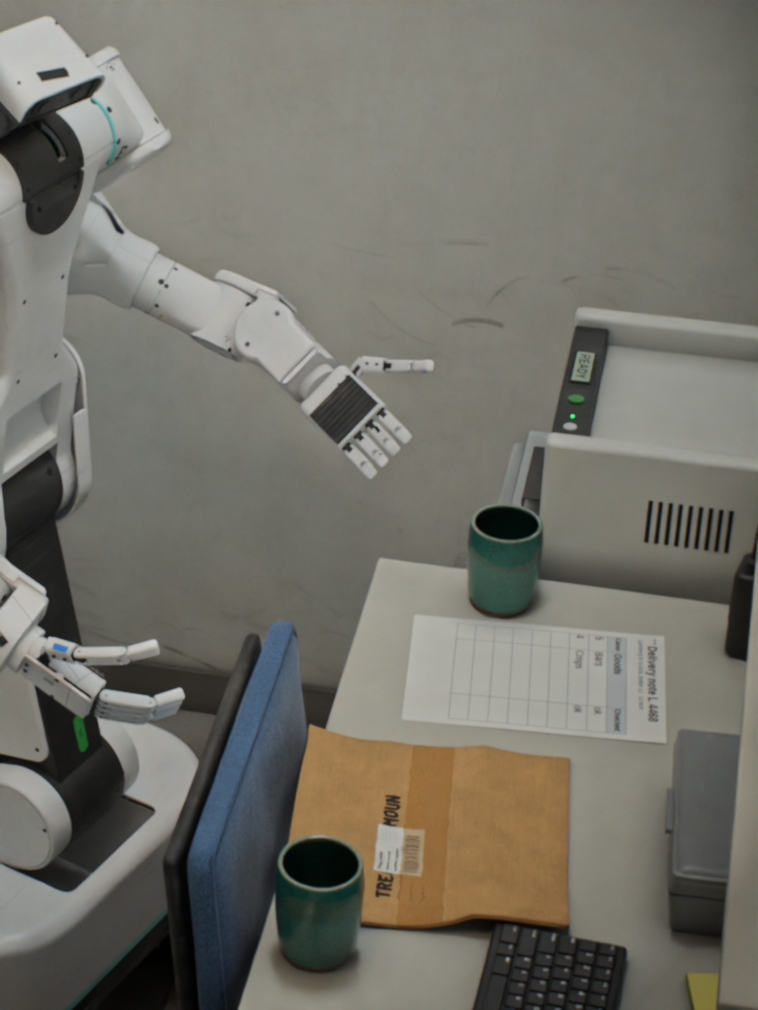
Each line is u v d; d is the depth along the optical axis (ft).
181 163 12.145
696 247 11.705
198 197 12.213
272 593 13.253
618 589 10.531
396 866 8.935
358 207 12.030
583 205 11.741
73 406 10.264
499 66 11.506
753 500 10.169
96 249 10.858
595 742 9.544
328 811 9.193
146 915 11.075
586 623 10.193
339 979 8.479
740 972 5.371
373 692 9.816
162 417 12.883
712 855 8.583
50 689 8.739
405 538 12.882
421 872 8.909
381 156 11.870
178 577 13.350
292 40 11.692
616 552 10.445
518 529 10.288
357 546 12.978
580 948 8.494
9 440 10.081
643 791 9.299
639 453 10.200
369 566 13.020
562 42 11.376
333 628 13.267
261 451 12.837
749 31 11.140
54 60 9.174
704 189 11.556
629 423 10.639
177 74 11.920
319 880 8.619
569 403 10.632
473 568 10.168
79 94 9.240
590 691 9.810
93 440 13.056
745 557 9.911
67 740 10.641
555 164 11.675
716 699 9.764
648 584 10.483
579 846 9.042
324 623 13.265
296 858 8.547
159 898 11.134
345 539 12.974
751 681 6.234
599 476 10.289
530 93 11.534
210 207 12.224
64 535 13.398
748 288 11.743
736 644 9.949
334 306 12.324
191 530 13.182
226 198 12.179
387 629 10.167
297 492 12.905
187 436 12.902
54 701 10.542
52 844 10.573
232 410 12.759
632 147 11.541
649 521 10.333
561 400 10.653
